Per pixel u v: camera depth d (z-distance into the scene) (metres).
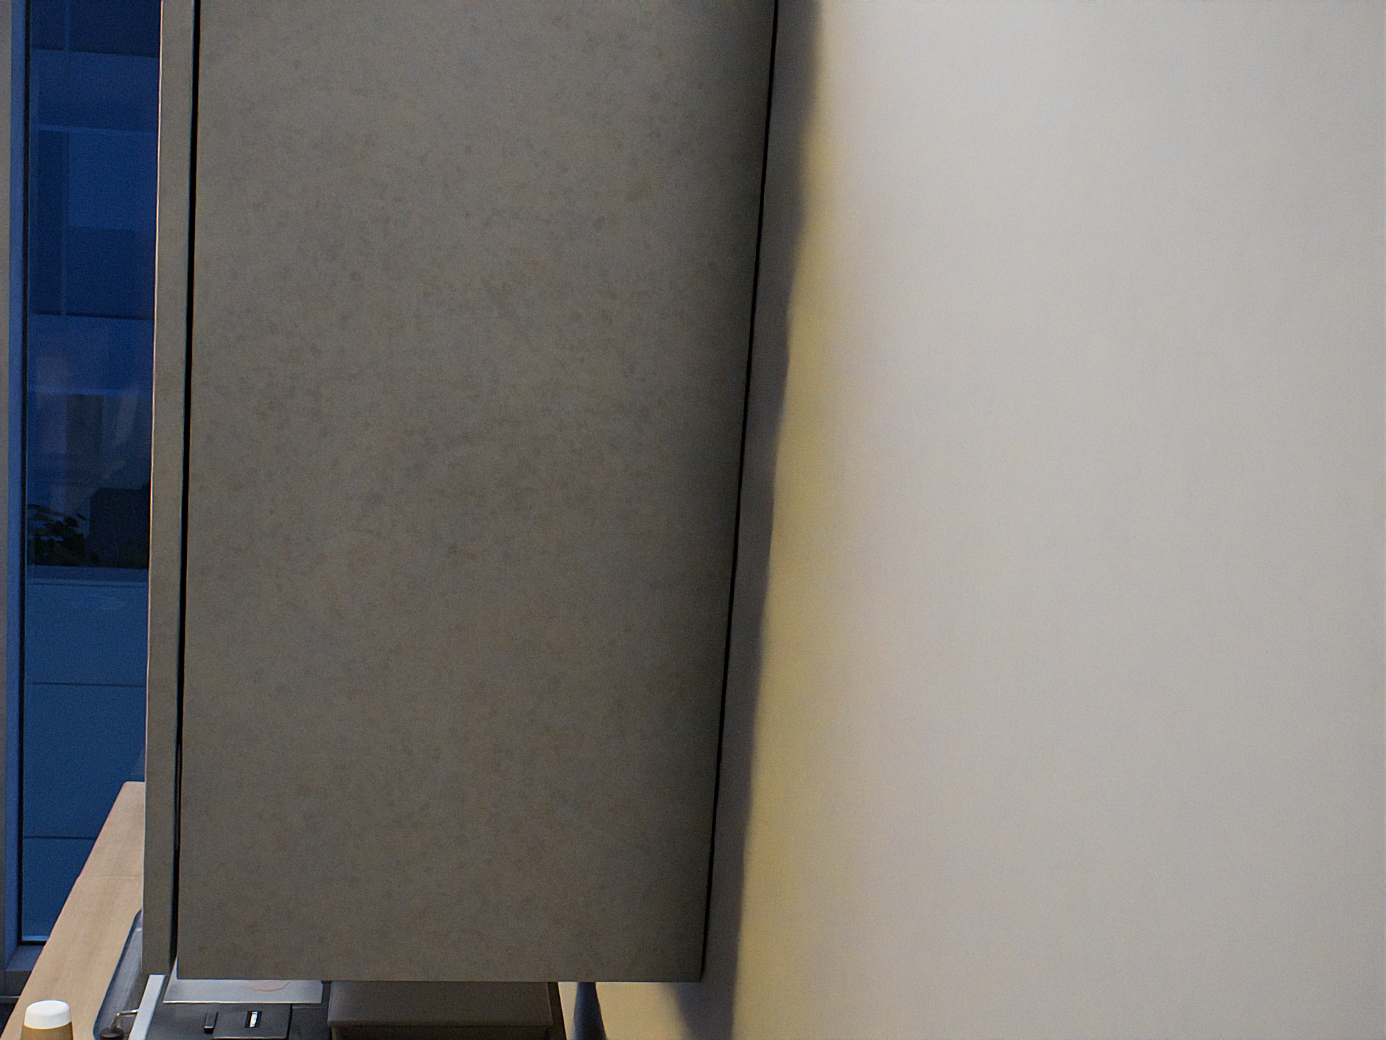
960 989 0.579
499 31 0.943
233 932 1.009
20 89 3.914
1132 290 0.465
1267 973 0.376
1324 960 0.354
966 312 0.605
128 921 2.484
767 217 0.966
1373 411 0.345
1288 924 0.369
